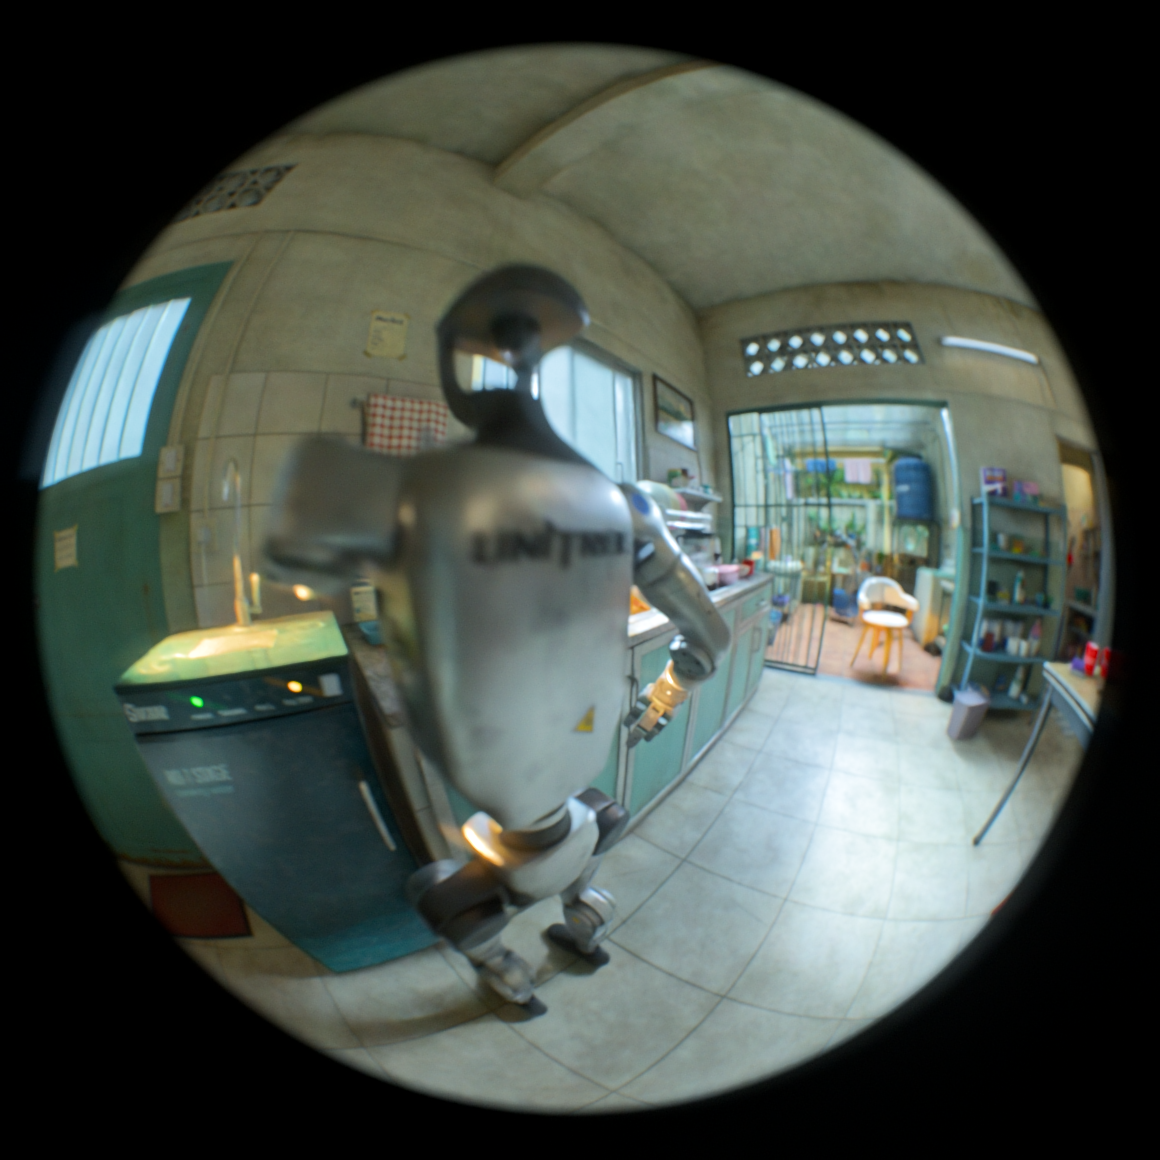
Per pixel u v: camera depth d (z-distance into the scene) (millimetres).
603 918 393
